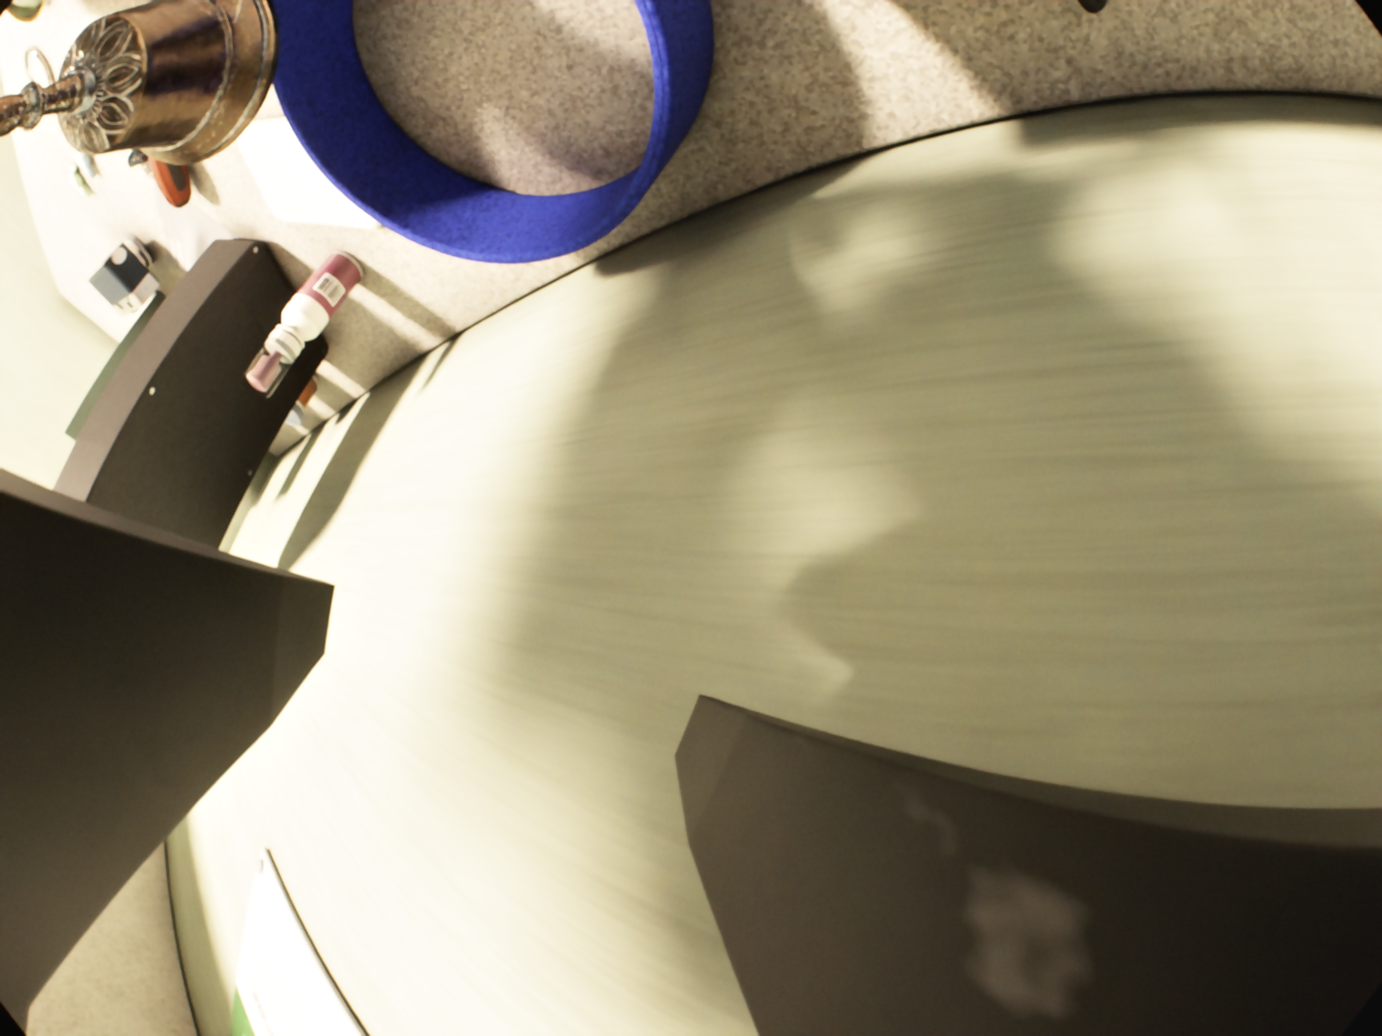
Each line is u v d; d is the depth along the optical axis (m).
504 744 0.127
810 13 0.127
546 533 0.162
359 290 0.336
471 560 0.182
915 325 0.119
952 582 0.085
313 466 0.508
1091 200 0.103
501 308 0.332
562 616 0.139
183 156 0.109
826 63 0.143
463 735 0.138
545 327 0.258
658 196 0.219
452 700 0.148
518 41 0.157
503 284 0.300
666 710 0.106
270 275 0.316
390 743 0.157
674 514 0.134
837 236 0.156
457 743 0.137
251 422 0.350
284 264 0.323
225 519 0.345
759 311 0.158
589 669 0.123
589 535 0.149
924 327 0.117
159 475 0.266
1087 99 0.114
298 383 0.393
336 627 0.236
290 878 0.157
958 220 0.128
